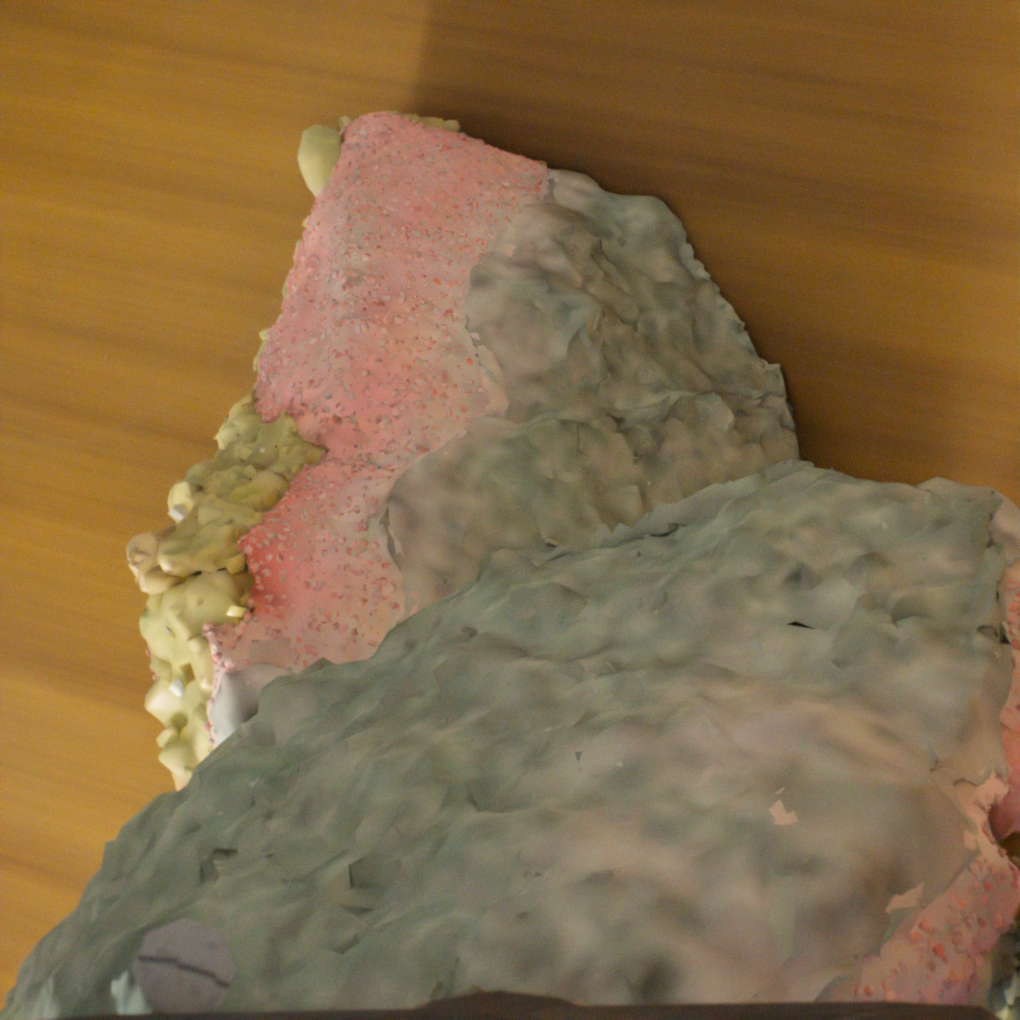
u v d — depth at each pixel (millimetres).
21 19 291
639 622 151
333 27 274
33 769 293
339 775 146
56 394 290
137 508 286
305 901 138
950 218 245
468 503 222
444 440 228
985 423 244
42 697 292
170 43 283
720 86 255
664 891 129
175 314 283
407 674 153
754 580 151
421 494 221
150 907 149
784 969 126
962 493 162
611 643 151
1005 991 136
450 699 149
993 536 159
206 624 212
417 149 252
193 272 282
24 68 291
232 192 280
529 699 147
